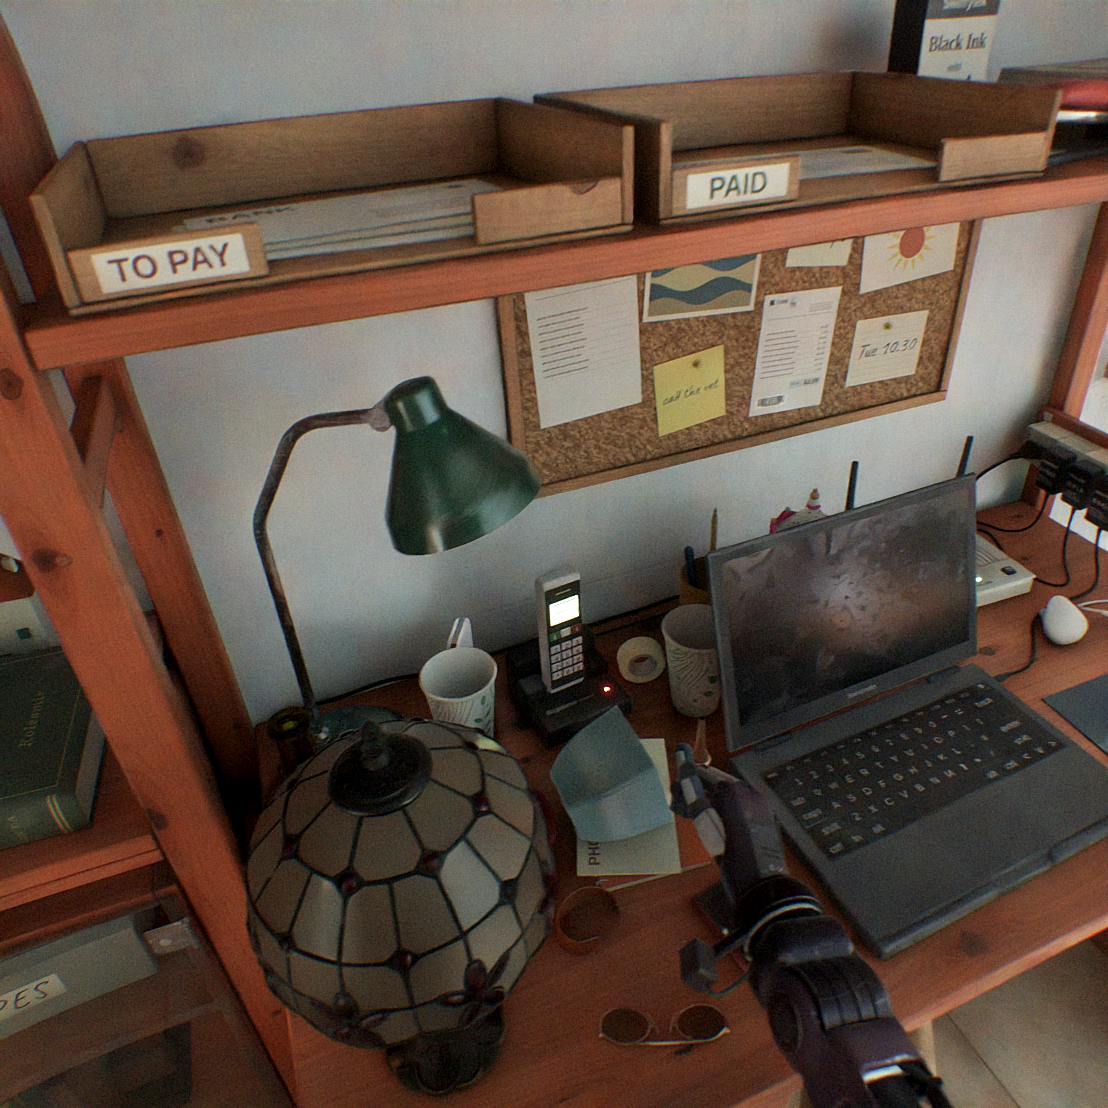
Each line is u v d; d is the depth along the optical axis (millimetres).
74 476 457
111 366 678
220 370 758
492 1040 633
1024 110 617
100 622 501
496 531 961
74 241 447
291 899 452
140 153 598
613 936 710
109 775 646
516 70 727
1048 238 1060
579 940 708
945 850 744
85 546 475
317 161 647
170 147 604
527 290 501
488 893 461
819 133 795
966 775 813
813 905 566
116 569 496
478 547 963
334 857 451
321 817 466
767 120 769
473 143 686
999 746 841
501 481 608
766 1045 628
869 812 782
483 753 523
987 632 1019
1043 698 916
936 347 1068
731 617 797
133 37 613
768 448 1057
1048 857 738
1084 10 913
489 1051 626
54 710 653
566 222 506
